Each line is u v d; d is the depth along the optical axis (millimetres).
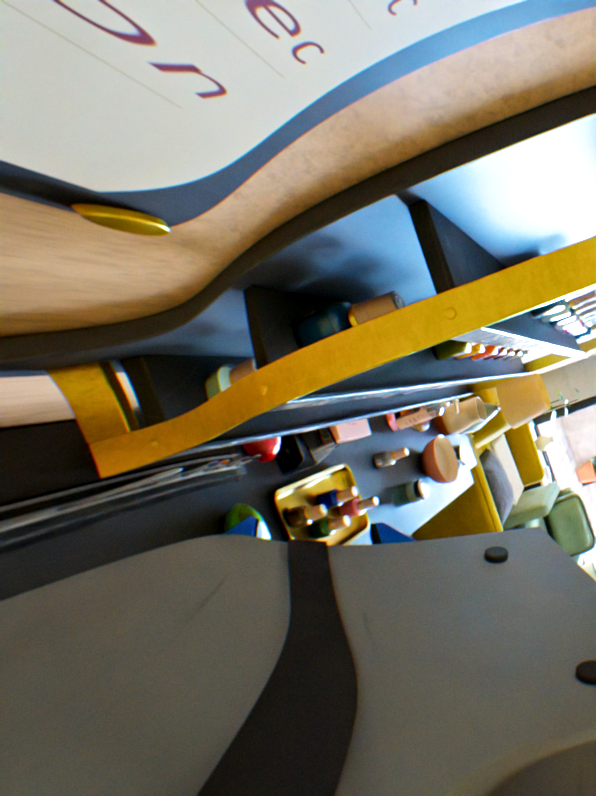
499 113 239
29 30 114
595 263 254
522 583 106
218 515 510
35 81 122
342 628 72
